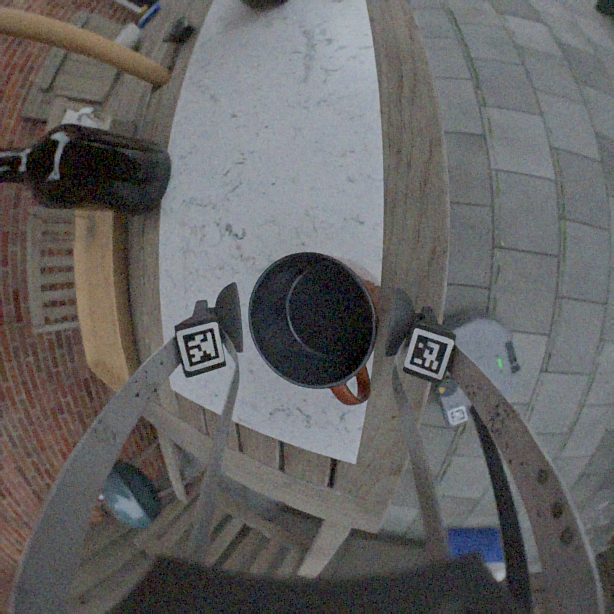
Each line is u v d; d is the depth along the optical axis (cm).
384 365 16.8
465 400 63.2
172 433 32.8
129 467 87.8
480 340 59.8
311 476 21.4
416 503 89.4
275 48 16.1
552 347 58.9
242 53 17.8
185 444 31.5
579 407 51.8
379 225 15.5
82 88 65.9
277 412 21.6
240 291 21.4
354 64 13.6
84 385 112.5
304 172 17.2
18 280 70.4
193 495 66.8
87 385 114.6
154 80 23.5
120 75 33.8
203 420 28.0
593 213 43.1
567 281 53.8
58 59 39.8
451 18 45.9
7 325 64.7
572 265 51.9
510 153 56.4
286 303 18.7
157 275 27.6
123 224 29.4
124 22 62.5
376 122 14.2
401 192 14.6
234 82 18.7
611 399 42.2
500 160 59.0
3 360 60.8
